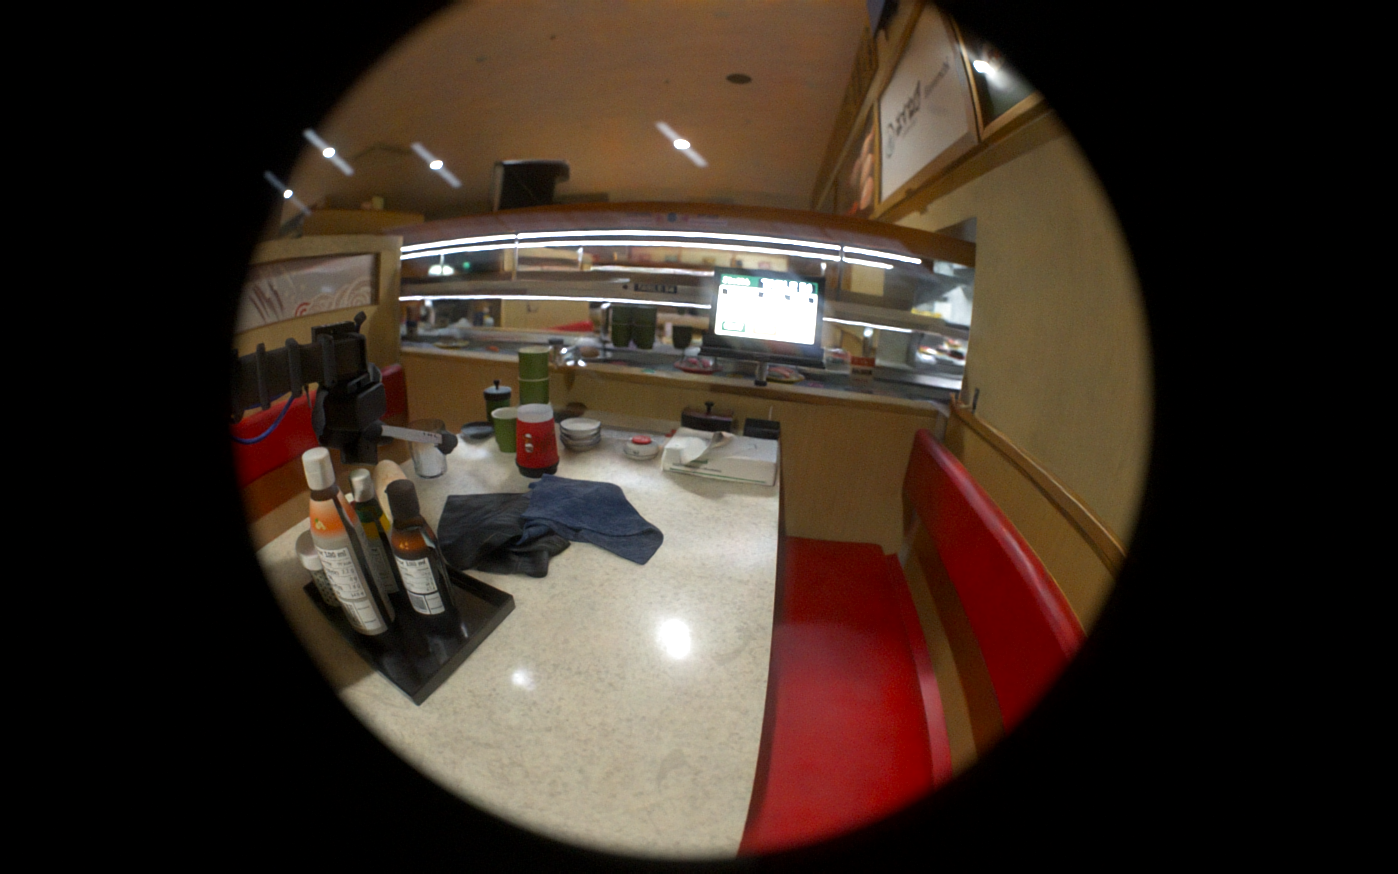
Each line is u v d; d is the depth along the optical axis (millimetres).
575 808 186
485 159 4716
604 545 560
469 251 8026
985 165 660
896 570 1004
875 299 1275
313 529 251
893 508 1068
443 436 581
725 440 786
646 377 1114
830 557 1013
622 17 1747
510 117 3343
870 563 976
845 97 2455
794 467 1095
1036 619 325
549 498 634
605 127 3912
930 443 875
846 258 1410
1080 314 396
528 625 396
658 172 5924
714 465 802
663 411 1128
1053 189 415
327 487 288
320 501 284
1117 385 305
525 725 265
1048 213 450
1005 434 622
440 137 3511
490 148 4270
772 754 463
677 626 427
